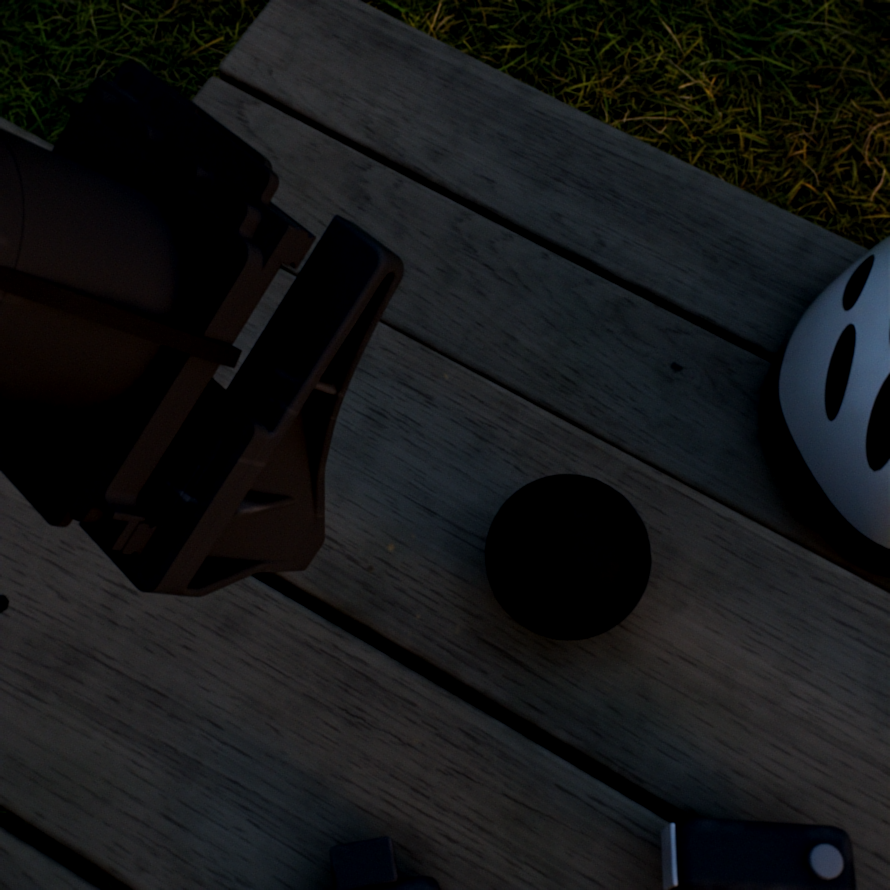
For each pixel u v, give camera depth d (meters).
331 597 0.627
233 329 0.313
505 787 0.596
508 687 0.613
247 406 0.328
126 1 1.668
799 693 0.617
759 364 1.015
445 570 0.633
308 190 1.061
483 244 1.048
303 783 0.594
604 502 0.577
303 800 0.591
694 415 0.998
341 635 0.620
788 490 0.977
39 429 0.330
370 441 0.657
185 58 1.635
